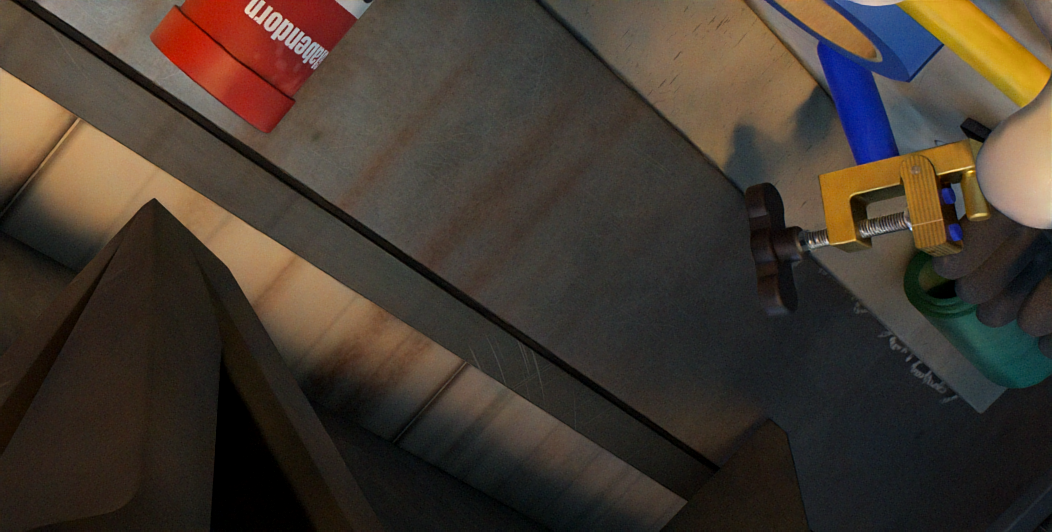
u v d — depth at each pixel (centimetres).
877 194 83.6
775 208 87.9
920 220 80.7
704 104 104.5
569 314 113.3
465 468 117.9
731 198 113.7
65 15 83.4
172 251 12.6
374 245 101.4
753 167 110.0
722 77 103.8
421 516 98.7
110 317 11.4
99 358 10.7
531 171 103.9
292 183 96.5
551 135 102.9
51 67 84.5
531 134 102.1
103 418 9.6
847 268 120.9
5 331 73.2
